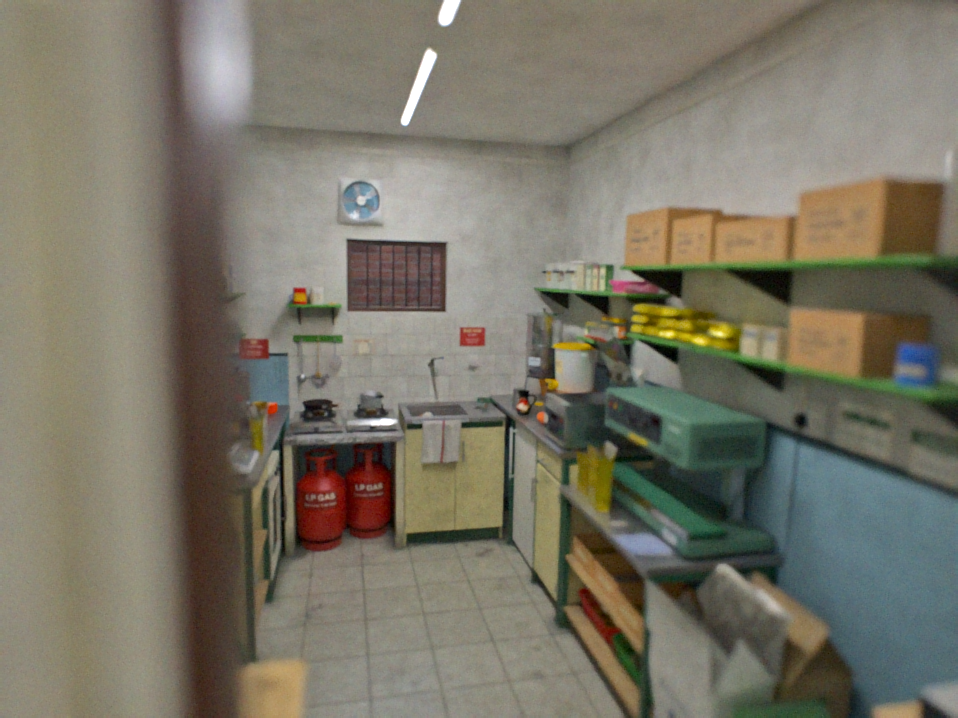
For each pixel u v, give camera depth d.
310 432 3.825
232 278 0.483
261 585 3.165
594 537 3.017
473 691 2.576
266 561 3.219
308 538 3.831
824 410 2.032
